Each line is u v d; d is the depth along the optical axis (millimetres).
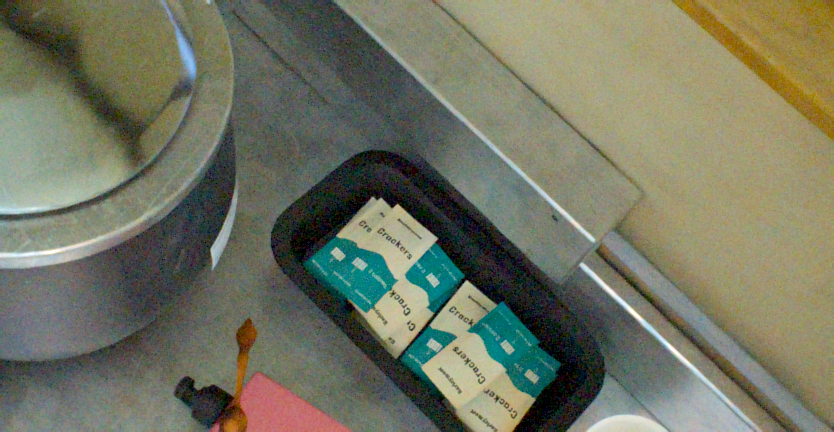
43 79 739
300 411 904
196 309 1013
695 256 942
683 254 952
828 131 736
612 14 838
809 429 909
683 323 1013
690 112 842
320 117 1136
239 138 1105
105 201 744
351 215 1087
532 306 1026
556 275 967
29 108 730
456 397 979
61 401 949
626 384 1064
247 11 1147
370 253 1020
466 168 965
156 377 977
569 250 929
